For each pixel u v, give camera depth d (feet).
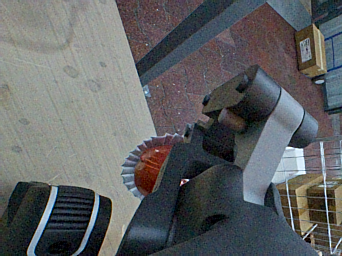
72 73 0.544
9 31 0.456
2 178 0.451
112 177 0.621
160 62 2.081
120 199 0.640
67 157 0.537
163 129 2.973
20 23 0.469
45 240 0.168
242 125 0.173
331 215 4.336
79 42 0.554
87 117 0.570
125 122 0.648
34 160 0.489
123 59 0.642
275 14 5.490
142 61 2.231
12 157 0.462
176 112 3.136
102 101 0.598
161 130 2.949
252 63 4.685
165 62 2.093
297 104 0.164
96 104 0.587
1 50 0.447
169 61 2.082
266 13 5.133
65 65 0.532
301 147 0.190
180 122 3.194
